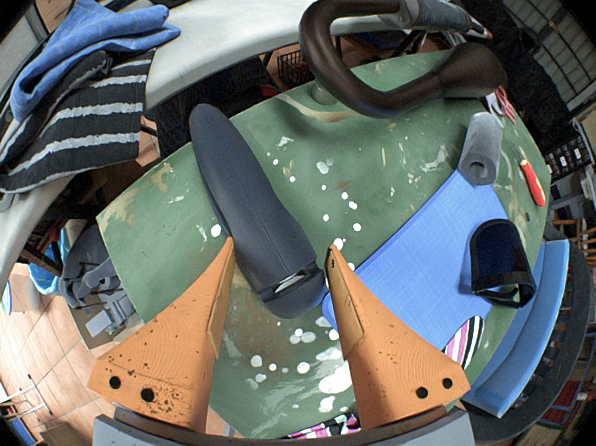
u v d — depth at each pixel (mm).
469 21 172
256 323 164
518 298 199
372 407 54
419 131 225
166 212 173
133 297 154
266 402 148
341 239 186
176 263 166
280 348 161
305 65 932
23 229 101
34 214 110
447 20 154
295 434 140
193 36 152
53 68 56
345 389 158
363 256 185
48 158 92
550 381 90
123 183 547
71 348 617
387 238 191
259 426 141
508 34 597
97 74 100
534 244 225
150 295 157
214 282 88
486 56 170
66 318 652
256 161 123
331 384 158
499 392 144
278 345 162
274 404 149
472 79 173
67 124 96
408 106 152
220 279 92
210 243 173
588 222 698
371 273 178
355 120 215
